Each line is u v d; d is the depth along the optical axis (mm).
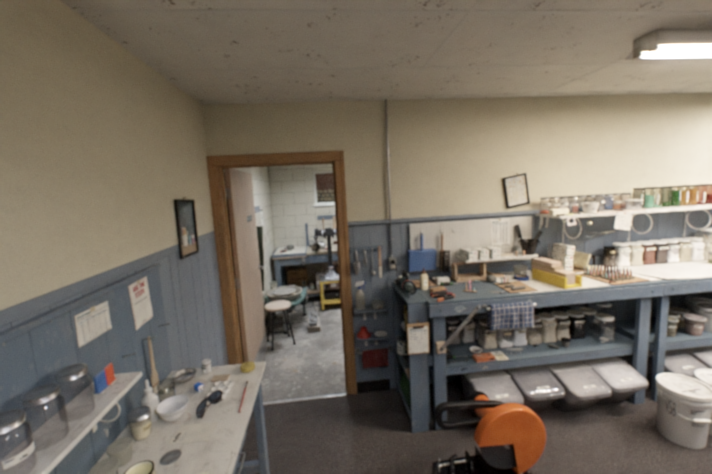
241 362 2809
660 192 3006
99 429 1160
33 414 909
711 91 2913
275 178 5630
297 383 3099
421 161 2729
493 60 1897
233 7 1225
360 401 2790
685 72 2316
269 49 1598
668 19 1502
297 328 4349
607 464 2056
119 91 1444
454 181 2781
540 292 2334
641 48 1706
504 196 2847
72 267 1108
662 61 2063
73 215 1128
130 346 1373
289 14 1293
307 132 2601
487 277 2630
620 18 1469
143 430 1232
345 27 1420
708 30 1624
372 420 2554
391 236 2749
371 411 2657
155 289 1604
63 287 1065
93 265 1210
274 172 5616
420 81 2210
